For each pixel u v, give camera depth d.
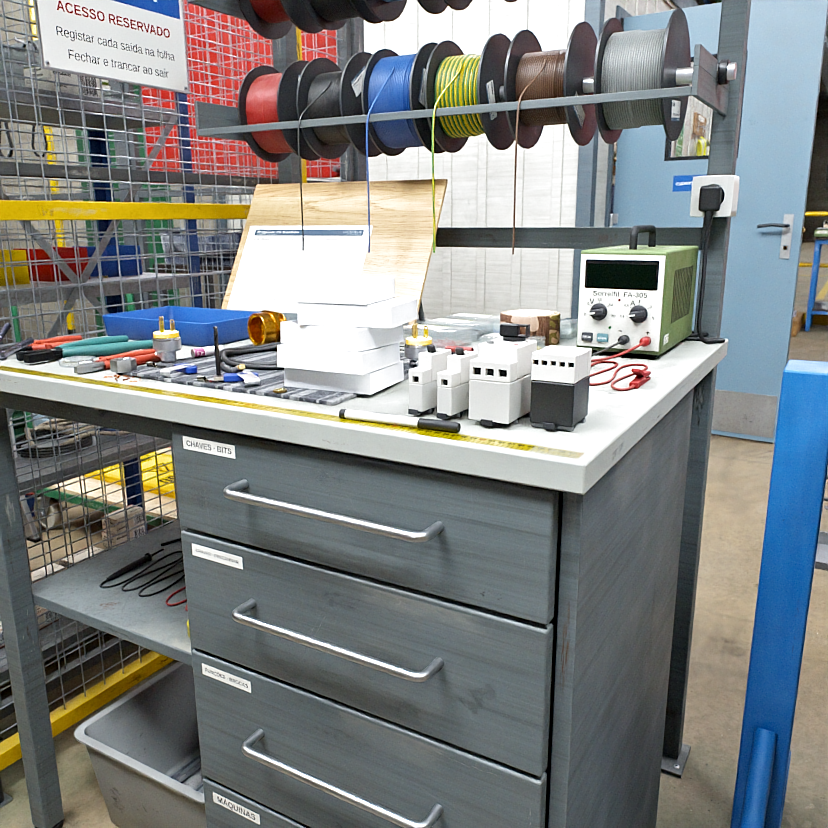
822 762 1.557
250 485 0.890
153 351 1.187
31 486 1.636
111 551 1.463
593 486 0.728
